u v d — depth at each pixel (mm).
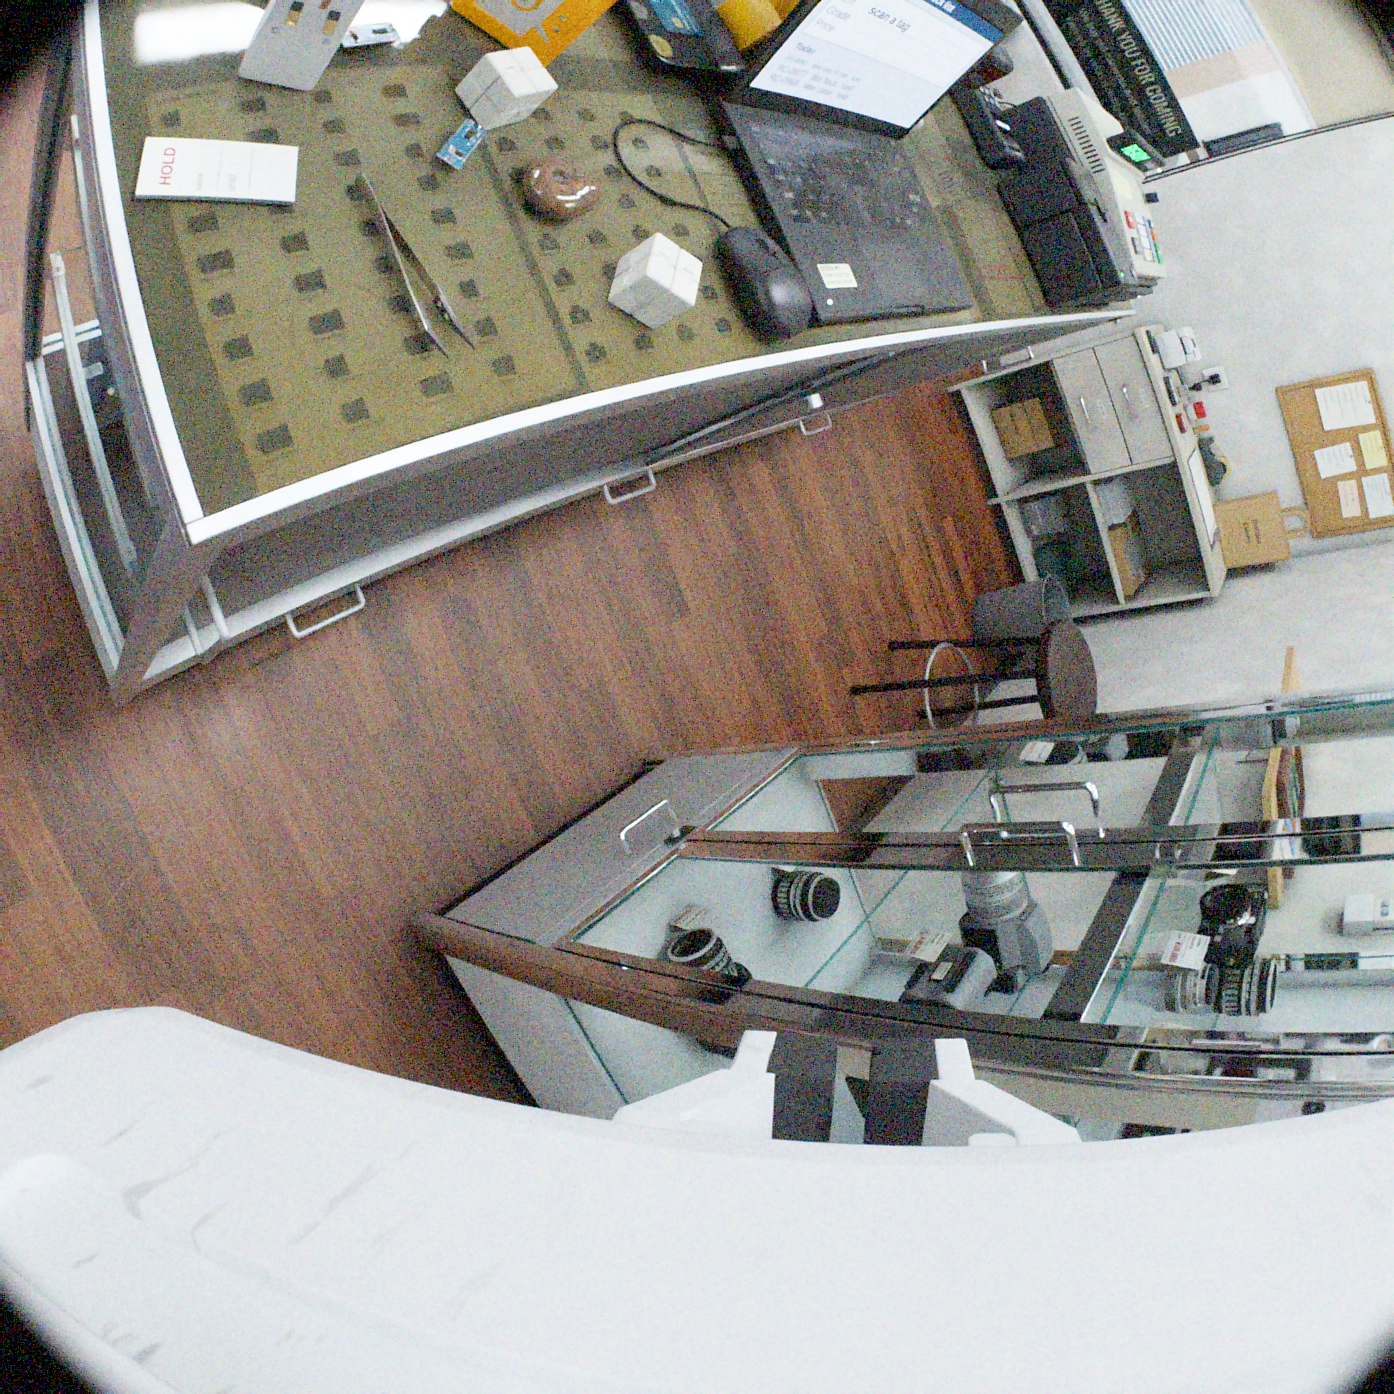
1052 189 968
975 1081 102
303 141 342
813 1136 107
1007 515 2790
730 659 1840
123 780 962
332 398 359
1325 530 2385
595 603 1600
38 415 671
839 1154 72
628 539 1672
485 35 429
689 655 1757
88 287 917
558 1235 57
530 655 1487
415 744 1312
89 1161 51
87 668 935
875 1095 105
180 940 991
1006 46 2283
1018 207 1014
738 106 581
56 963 844
